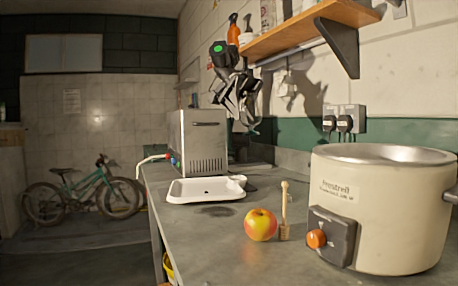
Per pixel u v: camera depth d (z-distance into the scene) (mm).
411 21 483
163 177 892
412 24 482
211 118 856
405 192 238
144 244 2001
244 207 576
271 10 848
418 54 480
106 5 2403
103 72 2672
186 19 2554
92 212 2675
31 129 2371
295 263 331
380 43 577
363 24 602
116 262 1687
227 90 646
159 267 1214
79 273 1490
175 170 1016
